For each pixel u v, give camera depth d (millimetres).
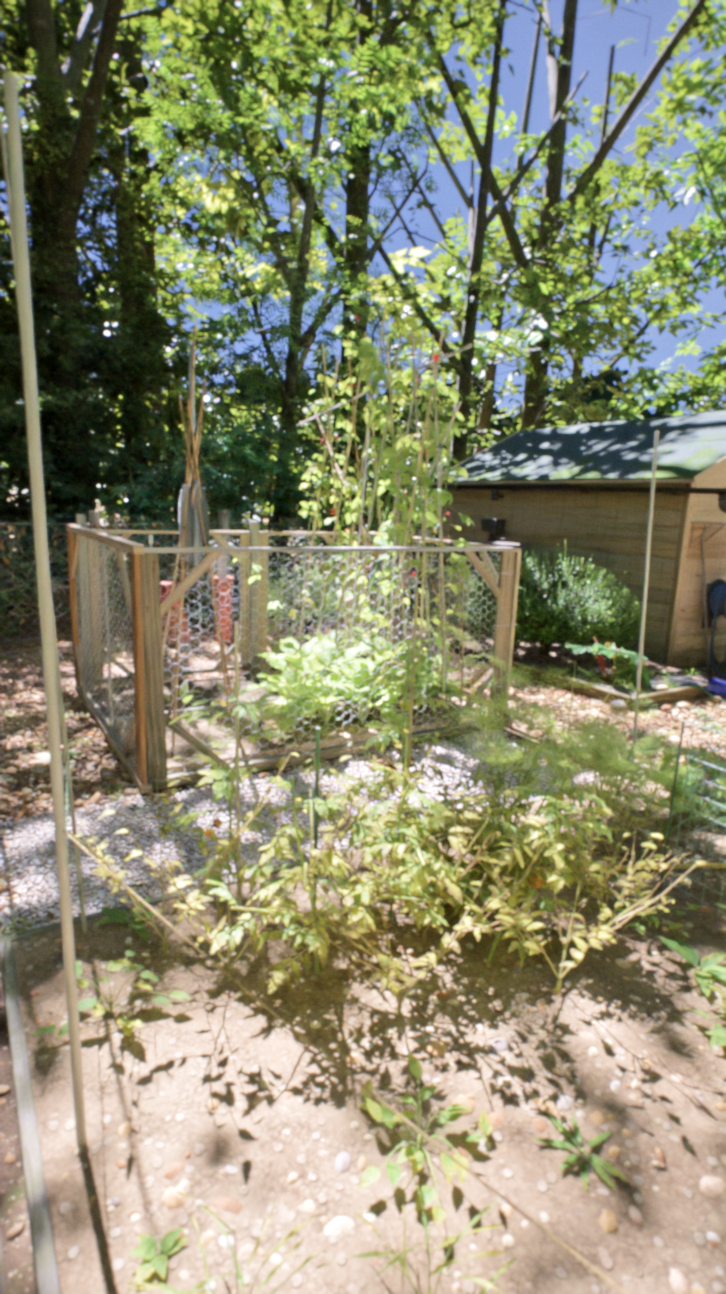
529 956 1750
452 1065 1406
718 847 2355
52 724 1085
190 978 1619
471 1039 1478
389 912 1873
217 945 1370
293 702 3455
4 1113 1348
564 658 5286
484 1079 1371
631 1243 1073
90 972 1627
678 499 5110
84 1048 1405
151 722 2761
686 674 4856
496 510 6812
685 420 6141
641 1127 1276
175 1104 1283
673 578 5180
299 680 3691
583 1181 1162
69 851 2326
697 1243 1077
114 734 3339
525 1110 1302
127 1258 1031
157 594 2675
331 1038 1464
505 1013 1559
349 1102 1305
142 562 2621
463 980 1652
